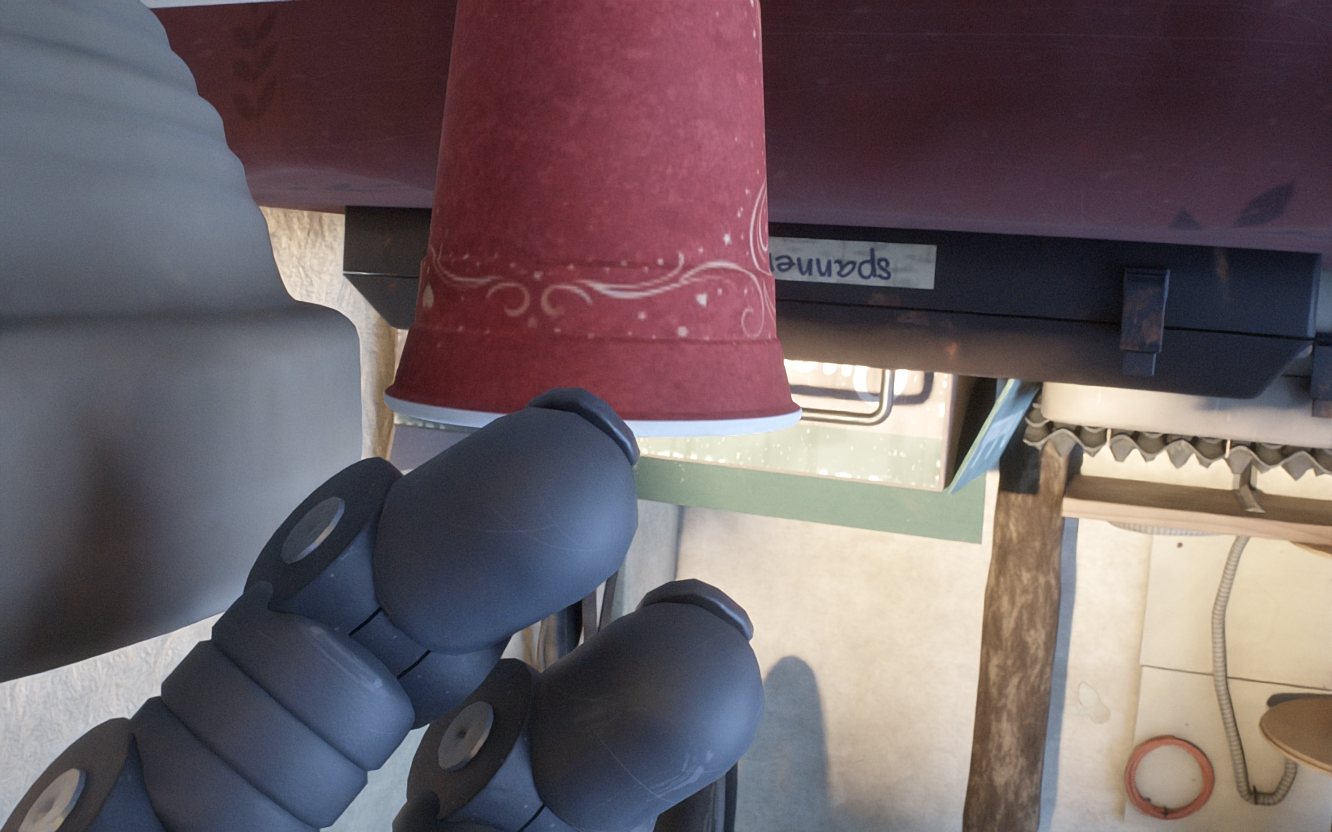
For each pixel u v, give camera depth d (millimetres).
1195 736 1806
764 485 1354
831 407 1071
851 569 1993
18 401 125
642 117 217
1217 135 450
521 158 219
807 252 835
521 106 219
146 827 112
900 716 1982
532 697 130
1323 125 438
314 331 183
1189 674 1804
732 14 226
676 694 121
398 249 945
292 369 171
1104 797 1878
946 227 767
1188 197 465
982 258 796
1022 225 691
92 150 156
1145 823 1840
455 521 116
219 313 170
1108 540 1851
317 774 119
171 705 119
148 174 167
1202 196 463
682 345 219
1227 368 762
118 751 116
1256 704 1773
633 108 217
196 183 180
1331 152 439
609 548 118
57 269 144
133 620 141
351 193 770
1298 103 440
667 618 126
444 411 220
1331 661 1732
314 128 593
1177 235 673
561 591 118
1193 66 452
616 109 216
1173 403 993
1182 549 1796
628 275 216
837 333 846
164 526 144
